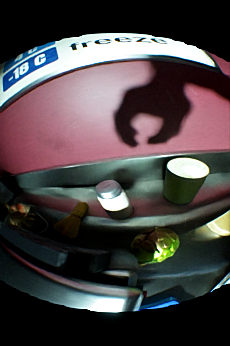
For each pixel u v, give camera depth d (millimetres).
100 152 259
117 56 60
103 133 220
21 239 77
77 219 198
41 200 299
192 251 100
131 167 261
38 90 125
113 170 272
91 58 65
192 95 126
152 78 112
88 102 165
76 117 191
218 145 206
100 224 200
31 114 174
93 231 185
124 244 150
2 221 212
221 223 110
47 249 69
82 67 88
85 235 177
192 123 179
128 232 173
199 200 196
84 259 77
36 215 240
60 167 278
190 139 210
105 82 128
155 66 83
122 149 249
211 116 152
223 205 159
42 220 222
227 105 112
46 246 73
